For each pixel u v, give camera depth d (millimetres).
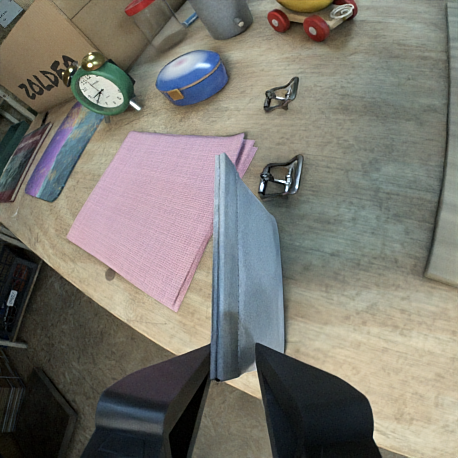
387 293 161
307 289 188
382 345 150
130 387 67
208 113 312
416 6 239
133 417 57
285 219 217
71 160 434
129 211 298
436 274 142
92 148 419
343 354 160
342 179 207
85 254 316
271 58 307
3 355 1780
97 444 52
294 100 261
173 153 299
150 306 242
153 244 262
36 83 568
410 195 176
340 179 208
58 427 1198
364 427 53
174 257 244
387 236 175
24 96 650
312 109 247
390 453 657
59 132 535
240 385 181
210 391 1031
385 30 246
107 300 270
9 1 1331
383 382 141
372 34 252
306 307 183
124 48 467
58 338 1569
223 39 377
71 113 548
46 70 505
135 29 474
